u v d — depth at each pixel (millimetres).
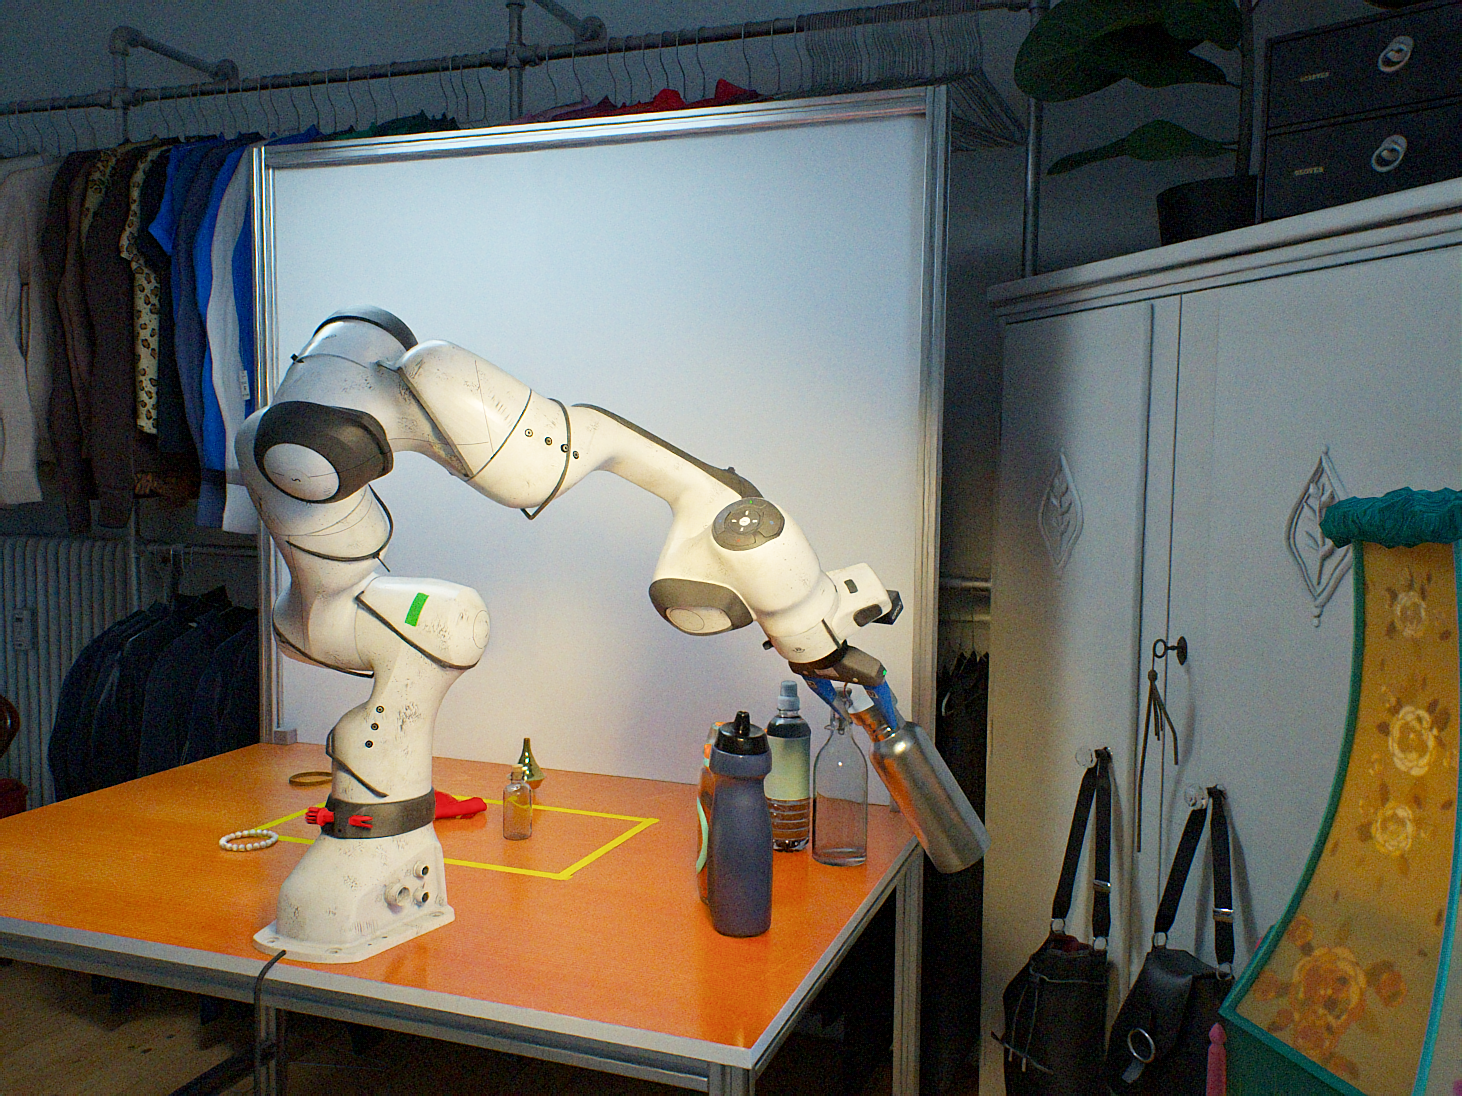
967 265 2606
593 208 2025
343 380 1135
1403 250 1356
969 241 2602
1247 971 1032
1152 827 1731
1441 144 1412
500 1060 2687
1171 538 1690
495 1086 2577
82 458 2756
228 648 2703
